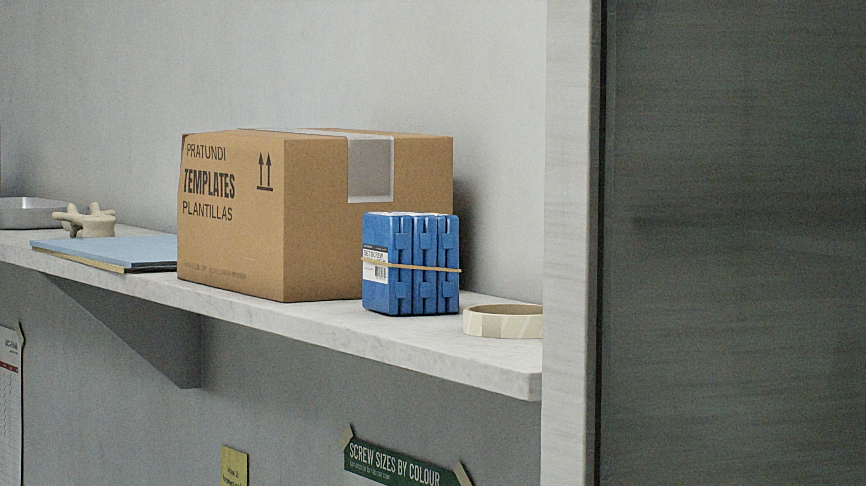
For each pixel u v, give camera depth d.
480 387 1.662
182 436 2.794
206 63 2.690
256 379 2.593
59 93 3.145
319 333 1.896
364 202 2.056
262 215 2.054
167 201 2.811
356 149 2.047
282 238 2.019
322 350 2.439
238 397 2.640
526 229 2.059
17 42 3.296
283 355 2.527
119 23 2.935
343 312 1.958
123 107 2.932
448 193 2.101
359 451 2.363
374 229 1.946
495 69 2.098
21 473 3.345
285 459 2.532
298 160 2.019
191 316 2.706
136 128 2.895
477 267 2.140
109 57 2.971
